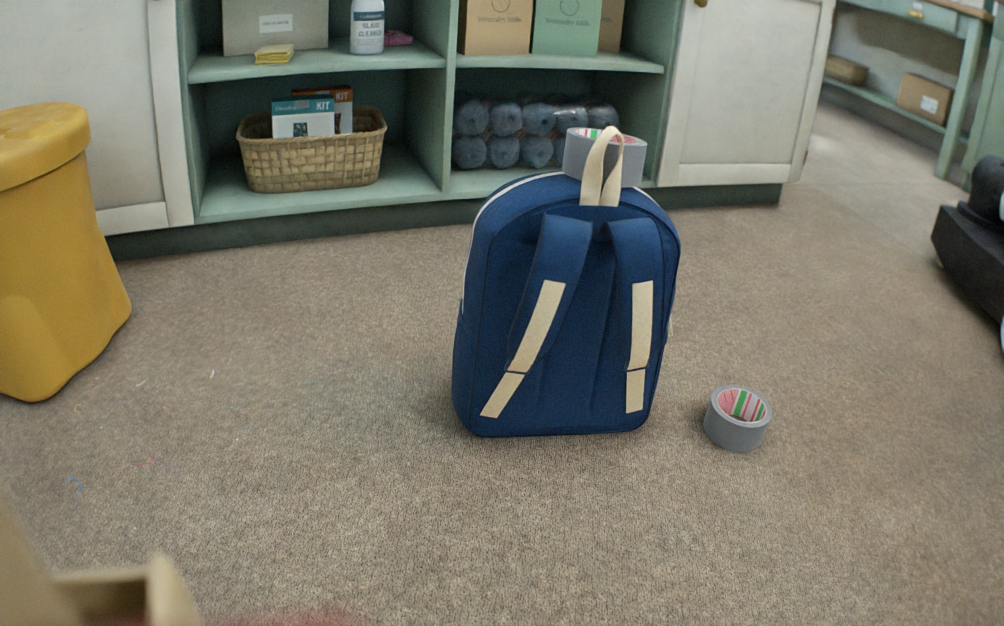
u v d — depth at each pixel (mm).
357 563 703
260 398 938
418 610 656
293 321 1123
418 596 672
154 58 1044
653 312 758
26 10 900
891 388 1053
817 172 2183
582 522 782
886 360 1134
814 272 1448
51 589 94
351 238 1418
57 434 807
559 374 857
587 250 716
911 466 871
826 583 689
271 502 768
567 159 762
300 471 820
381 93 1624
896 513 786
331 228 1410
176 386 939
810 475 860
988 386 1064
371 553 718
